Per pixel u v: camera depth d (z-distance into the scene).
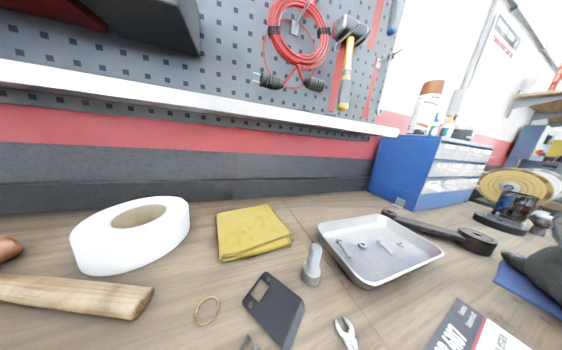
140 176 0.373
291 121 0.329
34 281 0.161
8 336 0.134
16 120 0.275
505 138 1.204
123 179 0.362
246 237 0.287
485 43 0.741
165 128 0.364
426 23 0.567
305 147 0.527
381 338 0.166
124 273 0.204
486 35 0.726
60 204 0.310
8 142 0.278
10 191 0.278
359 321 0.180
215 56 0.333
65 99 0.269
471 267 0.284
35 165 0.300
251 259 0.250
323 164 0.580
